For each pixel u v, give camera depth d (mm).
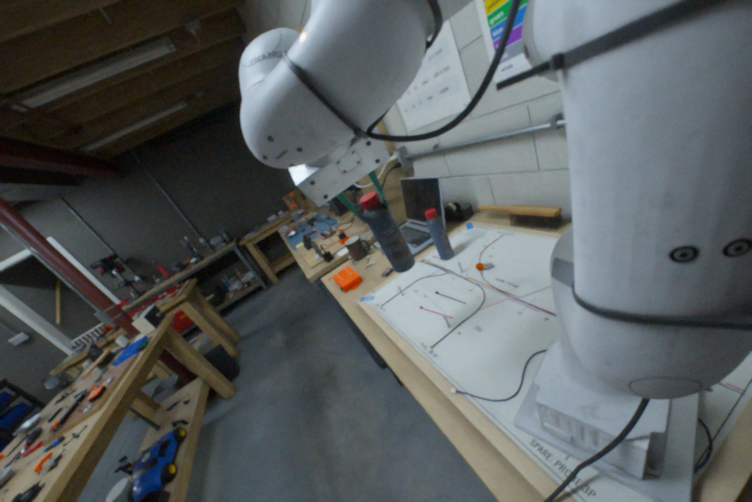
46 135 2134
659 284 108
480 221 1004
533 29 134
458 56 762
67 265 1699
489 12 623
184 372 2179
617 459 273
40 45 1507
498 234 837
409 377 558
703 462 262
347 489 1190
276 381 2099
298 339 2486
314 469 1341
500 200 961
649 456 265
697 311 107
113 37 1634
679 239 95
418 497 1046
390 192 1393
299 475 1348
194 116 3468
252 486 1406
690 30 68
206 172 3860
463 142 924
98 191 3386
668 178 87
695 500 246
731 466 253
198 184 3855
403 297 784
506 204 947
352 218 1850
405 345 618
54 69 1558
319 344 2270
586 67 88
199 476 1618
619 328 131
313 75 161
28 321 3376
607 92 86
